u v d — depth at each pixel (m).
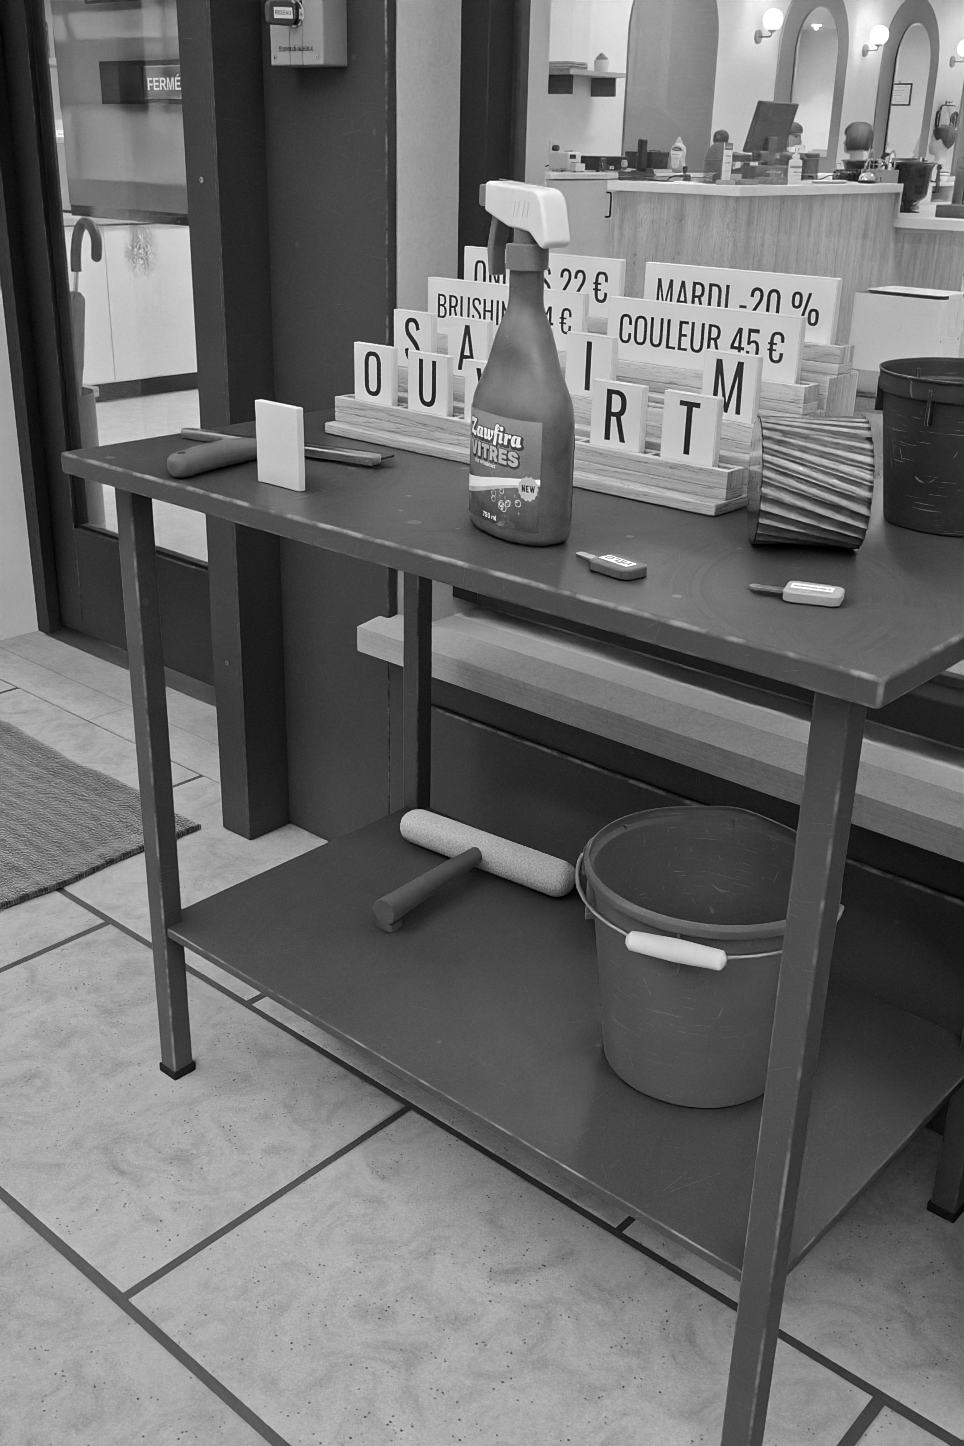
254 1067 1.700
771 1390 1.277
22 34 2.636
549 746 1.853
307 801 2.252
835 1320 1.354
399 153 1.770
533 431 1.063
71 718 2.698
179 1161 1.543
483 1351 1.310
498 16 1.766
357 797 2.161
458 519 1.178
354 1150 1.565
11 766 2.473
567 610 1.001
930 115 11.142
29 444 2.965
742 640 0.909
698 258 6.060
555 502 1.088
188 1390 1.263
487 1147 1.576
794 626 0.935
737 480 1.214
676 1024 1.272
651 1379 1.285
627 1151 1.259
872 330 6.335
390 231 1.795
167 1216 1.465
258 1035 1.761
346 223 1.834
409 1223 1.462
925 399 1.115
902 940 1.557
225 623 2.122
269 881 1.699
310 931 1.595
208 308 1.940
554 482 1.080
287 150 1.870
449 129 1.824
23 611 3.120
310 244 1.890
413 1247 1.430
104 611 3.016
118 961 1.911
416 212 1.820
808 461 1.059
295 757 2.240
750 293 1.345
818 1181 1.228
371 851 1.776
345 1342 1.316
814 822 0.952
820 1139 1.280
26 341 2.892
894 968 1.575
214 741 2.608
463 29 1.786
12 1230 1.441
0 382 2.926
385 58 1.713
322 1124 1.606
